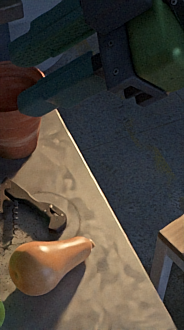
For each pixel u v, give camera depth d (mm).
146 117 2032
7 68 763
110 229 732
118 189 1871
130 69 321
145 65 315
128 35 321
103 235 727
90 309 674
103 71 333
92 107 2076
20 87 779
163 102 2065
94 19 310
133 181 1884
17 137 754
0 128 728
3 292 694
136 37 316
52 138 821
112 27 321
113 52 327
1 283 700
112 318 666
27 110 394
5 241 733
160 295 1066
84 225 738
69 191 768
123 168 1916
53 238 730
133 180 1887
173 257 917
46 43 381
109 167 1923
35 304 682
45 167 793
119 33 323
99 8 306
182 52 308
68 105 390
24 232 738
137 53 316
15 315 676
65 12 357
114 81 328
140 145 1965
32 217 750
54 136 823
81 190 768
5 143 766
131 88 346
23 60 400
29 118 722
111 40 327
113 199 1851
